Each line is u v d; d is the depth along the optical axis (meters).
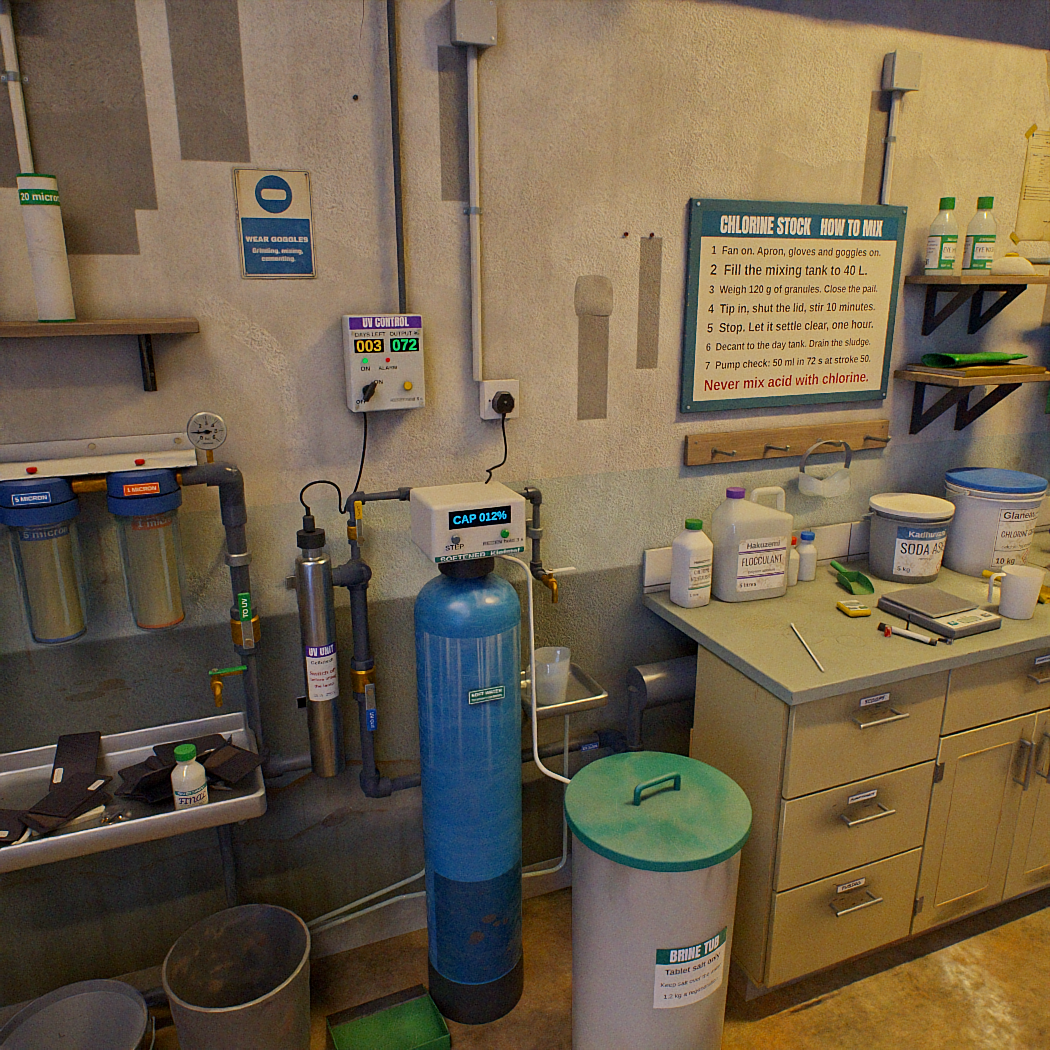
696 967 1.591
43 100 1.509
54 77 1.506
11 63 1.460
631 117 1.930
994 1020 1.997
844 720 1.828
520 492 2.005
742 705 1.917
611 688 2.326
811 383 2.297
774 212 2.117
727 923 1.624
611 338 2.054
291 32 1.629
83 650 1.777
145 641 1.821
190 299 1.683
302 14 1.628
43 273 1.489
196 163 1.626
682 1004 1.608
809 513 2.434
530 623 1.854
